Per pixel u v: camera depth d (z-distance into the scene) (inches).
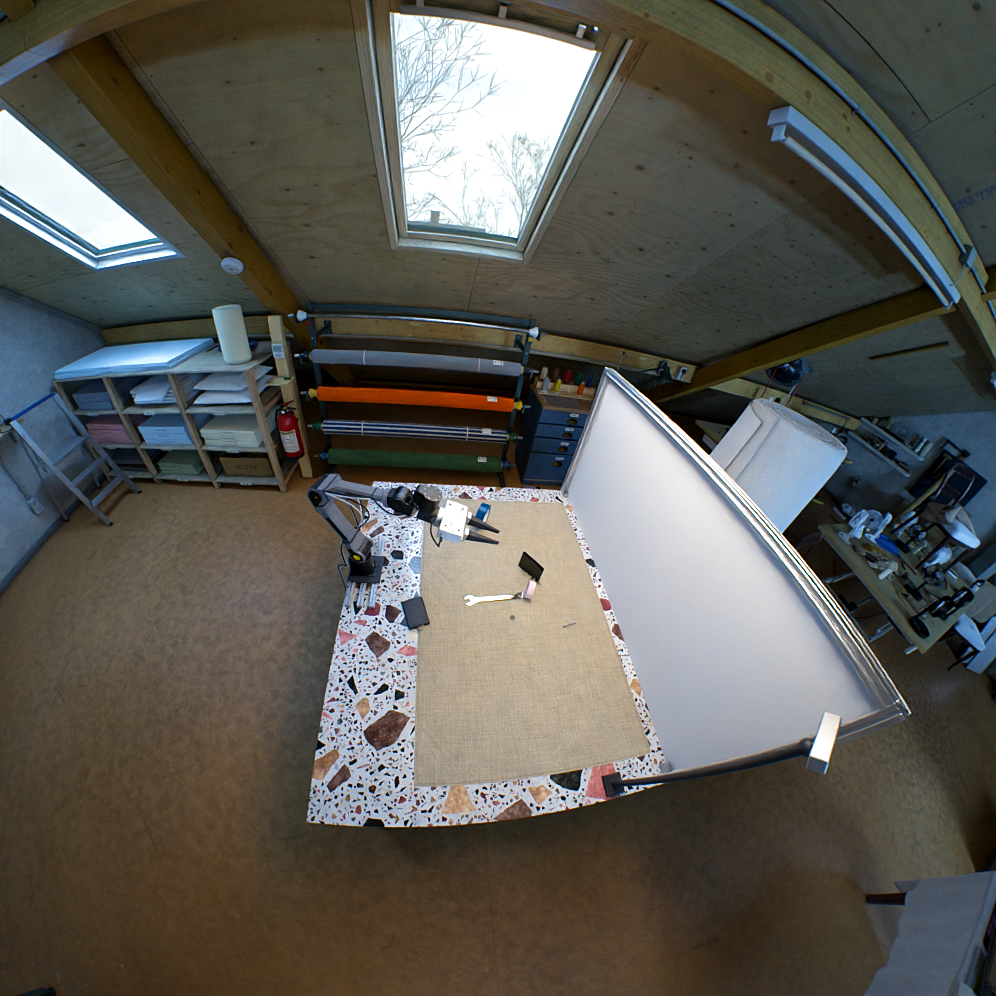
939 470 87.37
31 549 53.87
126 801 27.93
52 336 55.72
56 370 59.62
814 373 91.26
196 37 12.61
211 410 74.22
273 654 57.51
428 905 29.19
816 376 93.43
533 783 27.29
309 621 65.15
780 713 17.94
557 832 39.56
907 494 104.98
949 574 57.49
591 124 28.21
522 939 25.83
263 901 24.56
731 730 22.04
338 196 42.52
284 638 60.79
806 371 73.82
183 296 67.47
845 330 52.43
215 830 30.48
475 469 100.95
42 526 58.40
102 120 14.34
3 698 27.85
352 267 65.06
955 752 34.21
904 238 20.71
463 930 26.63
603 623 44.28
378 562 46.81
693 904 27.80
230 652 55.32
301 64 19.44
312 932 22.91
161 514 78.83
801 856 29.84
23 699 30.29
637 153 31.36
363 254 60.25
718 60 13.23
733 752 21.05
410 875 32.50
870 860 23.95
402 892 30.26
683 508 33.45
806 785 41.05
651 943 23.76
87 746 31.24
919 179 14.22
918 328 44.04
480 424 147.66
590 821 40.99
